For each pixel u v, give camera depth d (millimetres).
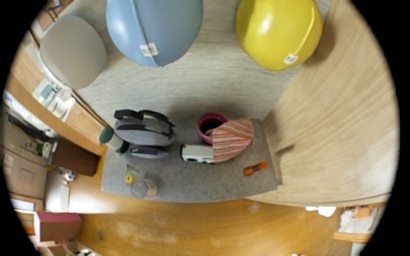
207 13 186
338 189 147
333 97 181
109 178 450
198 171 487
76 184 1103
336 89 163
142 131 325
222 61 327
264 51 181
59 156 644
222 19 200
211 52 298
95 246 657
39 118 359
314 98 263
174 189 447
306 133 320
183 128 593
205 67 349
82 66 162
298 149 364
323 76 200
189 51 292
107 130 398
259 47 180
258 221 1001
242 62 326
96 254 553
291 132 410
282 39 131
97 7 95
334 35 94
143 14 94
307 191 280
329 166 202
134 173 474
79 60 144
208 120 526
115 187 431
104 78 321
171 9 100
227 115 616
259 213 1051
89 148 1128
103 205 1033
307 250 590
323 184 213
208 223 1032
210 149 441
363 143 85
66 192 974
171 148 540
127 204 1094
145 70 336
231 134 431
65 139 804
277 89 426
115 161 498
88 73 196
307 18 71
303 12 66
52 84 1164
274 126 544
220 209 1112
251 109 568
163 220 1037
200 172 485
